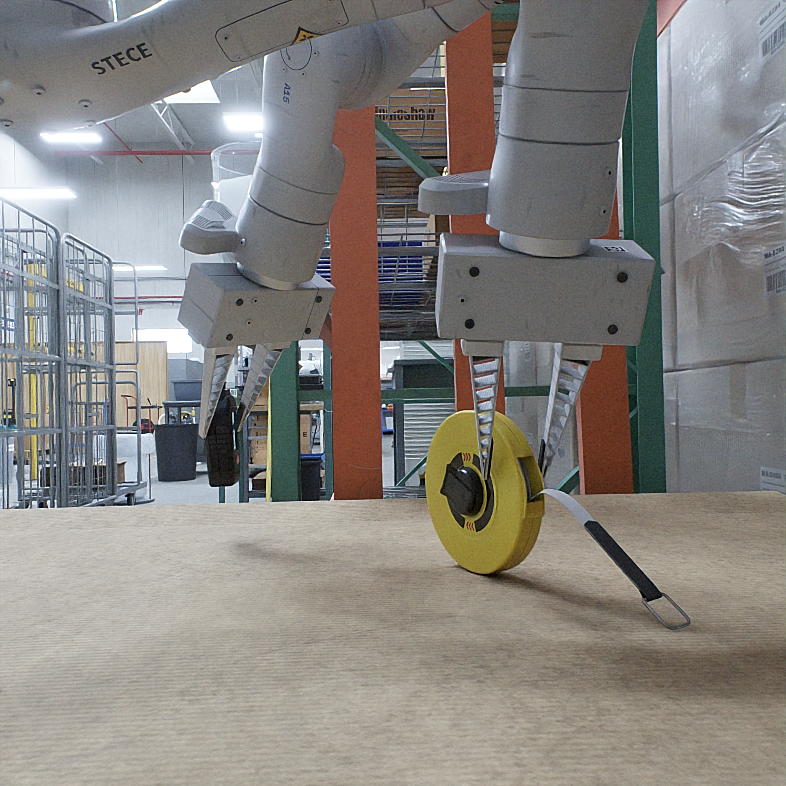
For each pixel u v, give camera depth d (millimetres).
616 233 999
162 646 407
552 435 515
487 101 1014
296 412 1123
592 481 963
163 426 7696
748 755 271
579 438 982
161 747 286
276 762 271
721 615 445
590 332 458
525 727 296
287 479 1122
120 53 386
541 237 420
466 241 461
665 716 304
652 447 1136
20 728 307
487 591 510
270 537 742
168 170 19779
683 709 311
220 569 598
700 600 479
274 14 386
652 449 1136
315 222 593
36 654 400
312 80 519
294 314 656
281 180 569
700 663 365
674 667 360
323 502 902
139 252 19731
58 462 4165
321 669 365
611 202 427
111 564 629
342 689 339
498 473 532
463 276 443
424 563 604
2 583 570
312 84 521
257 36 395
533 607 468
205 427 691
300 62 515
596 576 548
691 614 448
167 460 7702
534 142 404
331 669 365
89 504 4524
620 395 976
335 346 974
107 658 390
